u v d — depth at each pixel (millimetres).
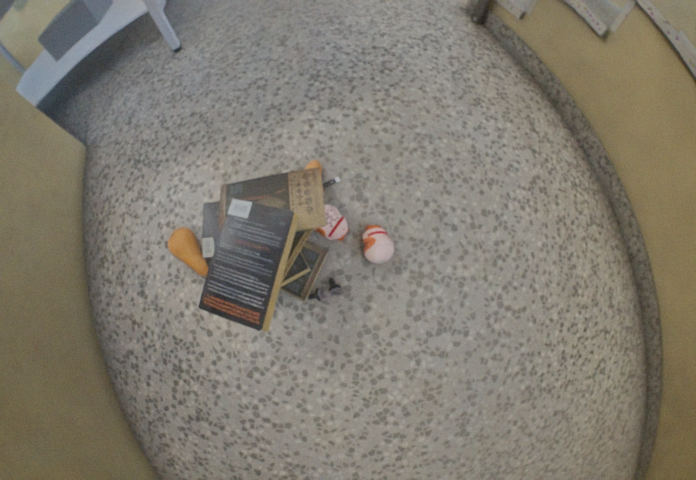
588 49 404
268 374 474
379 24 716
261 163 585
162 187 577
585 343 463
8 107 219
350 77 648
